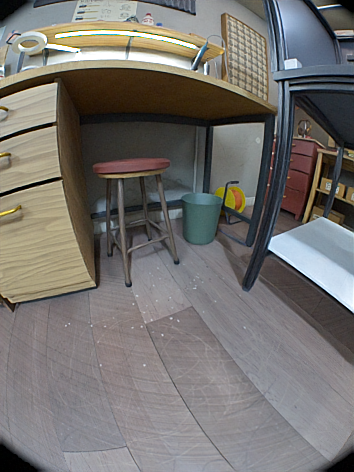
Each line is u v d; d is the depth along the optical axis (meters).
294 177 1.252
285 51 0.201
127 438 0.154
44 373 0.247
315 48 0.234
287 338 0.409
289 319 0.477
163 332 0.464
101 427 0.165
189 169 1.150
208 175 1.156
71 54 0.395
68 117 0.372
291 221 1.335
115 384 0.290
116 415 0.208
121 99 0.494
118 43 0.459
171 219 1.260
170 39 0.475
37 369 0.247
